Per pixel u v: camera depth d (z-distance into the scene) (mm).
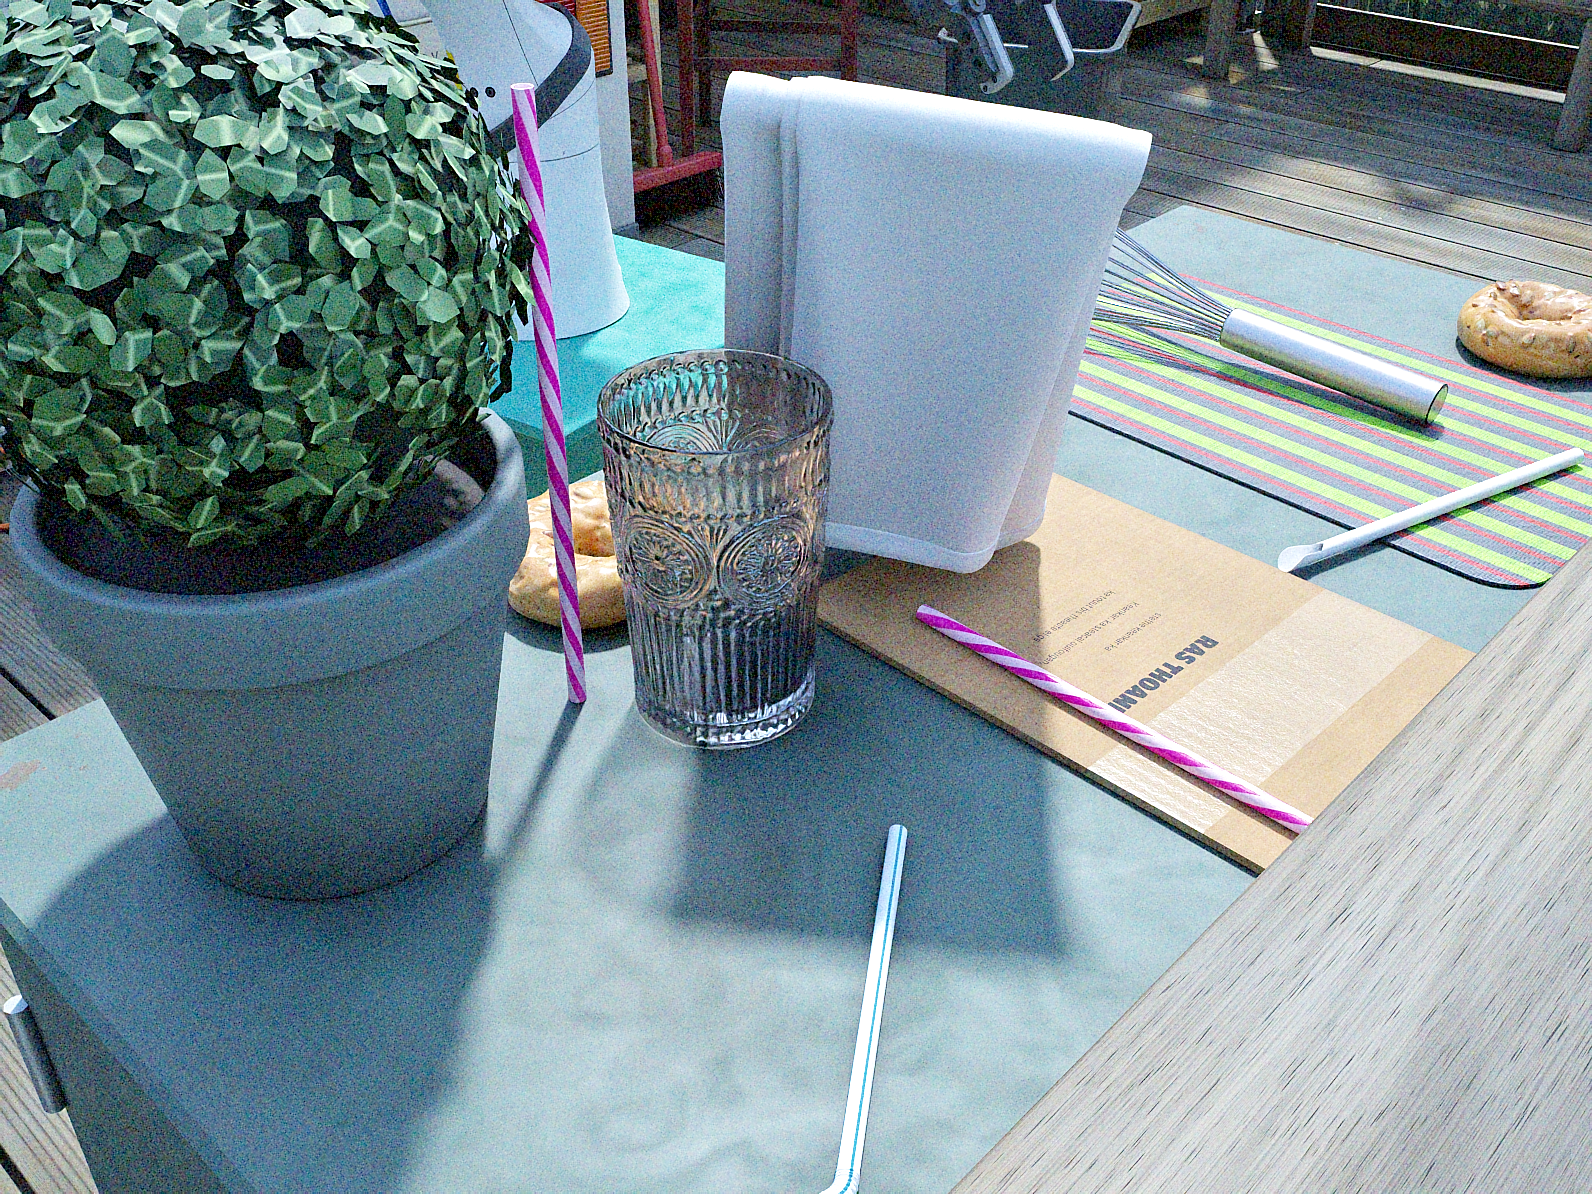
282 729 436
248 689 416
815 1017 453
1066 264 490
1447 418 781
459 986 463
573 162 1184
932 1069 437
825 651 610
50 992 477
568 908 490
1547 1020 248
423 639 433
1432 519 695
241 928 483
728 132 481
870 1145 416
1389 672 592
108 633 412
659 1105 426
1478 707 318
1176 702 576
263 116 359
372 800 468
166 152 348
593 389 1156
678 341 1231
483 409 500
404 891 497
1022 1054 442
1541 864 278
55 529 459
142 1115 518
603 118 2847
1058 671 592
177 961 471
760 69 3331
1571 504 707
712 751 557
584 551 656
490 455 490
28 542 429
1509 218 3217
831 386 546
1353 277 949
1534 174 3463
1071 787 541
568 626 562
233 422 371
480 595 447
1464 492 700
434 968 469
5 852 511
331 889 489
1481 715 316
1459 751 306
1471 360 846
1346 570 662
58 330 353
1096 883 501
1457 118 3839
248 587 438
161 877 502
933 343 531
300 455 382
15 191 351
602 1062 439
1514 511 701
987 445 558
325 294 367
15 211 362
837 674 597
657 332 1246
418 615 428
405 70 394
